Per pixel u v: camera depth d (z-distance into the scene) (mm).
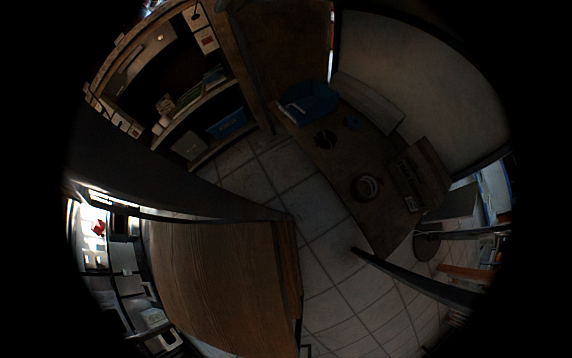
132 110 266
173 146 566
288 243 391
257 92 510
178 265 192
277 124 899
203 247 206
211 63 518
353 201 404
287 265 365
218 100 767
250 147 858
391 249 317
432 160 254
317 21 283
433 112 235
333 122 528
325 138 502
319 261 564
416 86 241
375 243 340
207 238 212
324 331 368
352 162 452
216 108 813
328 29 337
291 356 86
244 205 125
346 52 413
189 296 160
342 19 234
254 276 179
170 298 150
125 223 525
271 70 504
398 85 320
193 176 60
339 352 242
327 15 246
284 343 109
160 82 372
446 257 329
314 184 710
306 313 447
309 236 618
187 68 438
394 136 466
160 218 292
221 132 727
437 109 209
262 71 487
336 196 670
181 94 566
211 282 177
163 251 208
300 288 470
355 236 580
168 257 201
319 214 651
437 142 281
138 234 669
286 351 95
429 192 232
